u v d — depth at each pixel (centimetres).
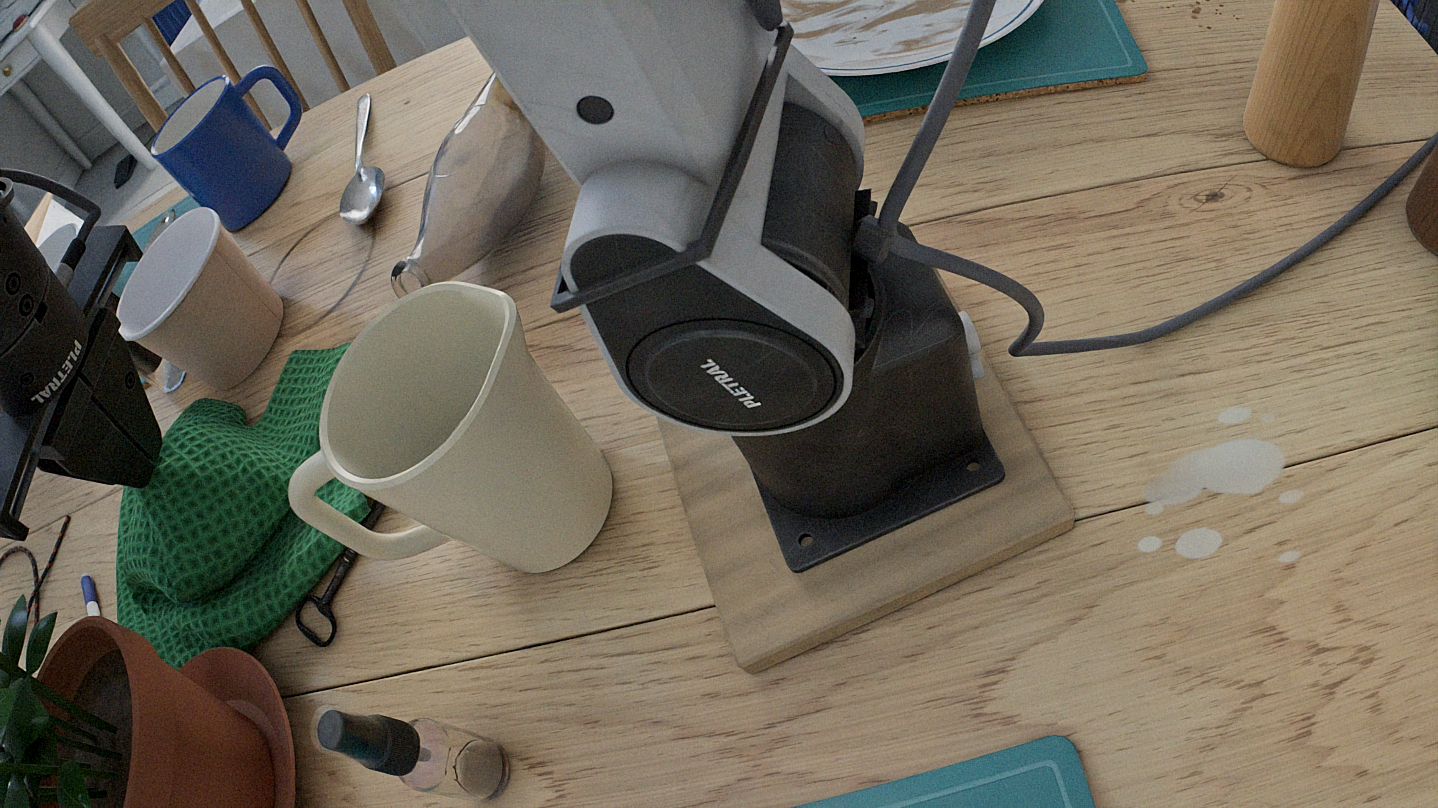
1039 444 35.1
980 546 31.6
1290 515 33.3
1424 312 37.4
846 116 22.9
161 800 20.2
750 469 33.3
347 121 49.6
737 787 29.4
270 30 66.8
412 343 27.7
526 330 39.1
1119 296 38.2
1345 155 42.0
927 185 41.6
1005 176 41.7
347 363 25.4
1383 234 39.5
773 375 20.4
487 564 33.5
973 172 41.9
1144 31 46.9
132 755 19.3
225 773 24.8
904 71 44.9
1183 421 35.3
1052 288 38.5
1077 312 37.8
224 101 39.0
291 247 43.9
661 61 14.2
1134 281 38.5
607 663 31.6
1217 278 38.5
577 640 32.0
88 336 22.1
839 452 27.6
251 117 42.3
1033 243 39.7
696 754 30.0
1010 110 43.9
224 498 30.2
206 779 23.4
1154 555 32.8
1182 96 44.1
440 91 49.5
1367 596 31.7
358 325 40.2
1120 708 30.3
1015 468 32.9
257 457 32.8
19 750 15.0
